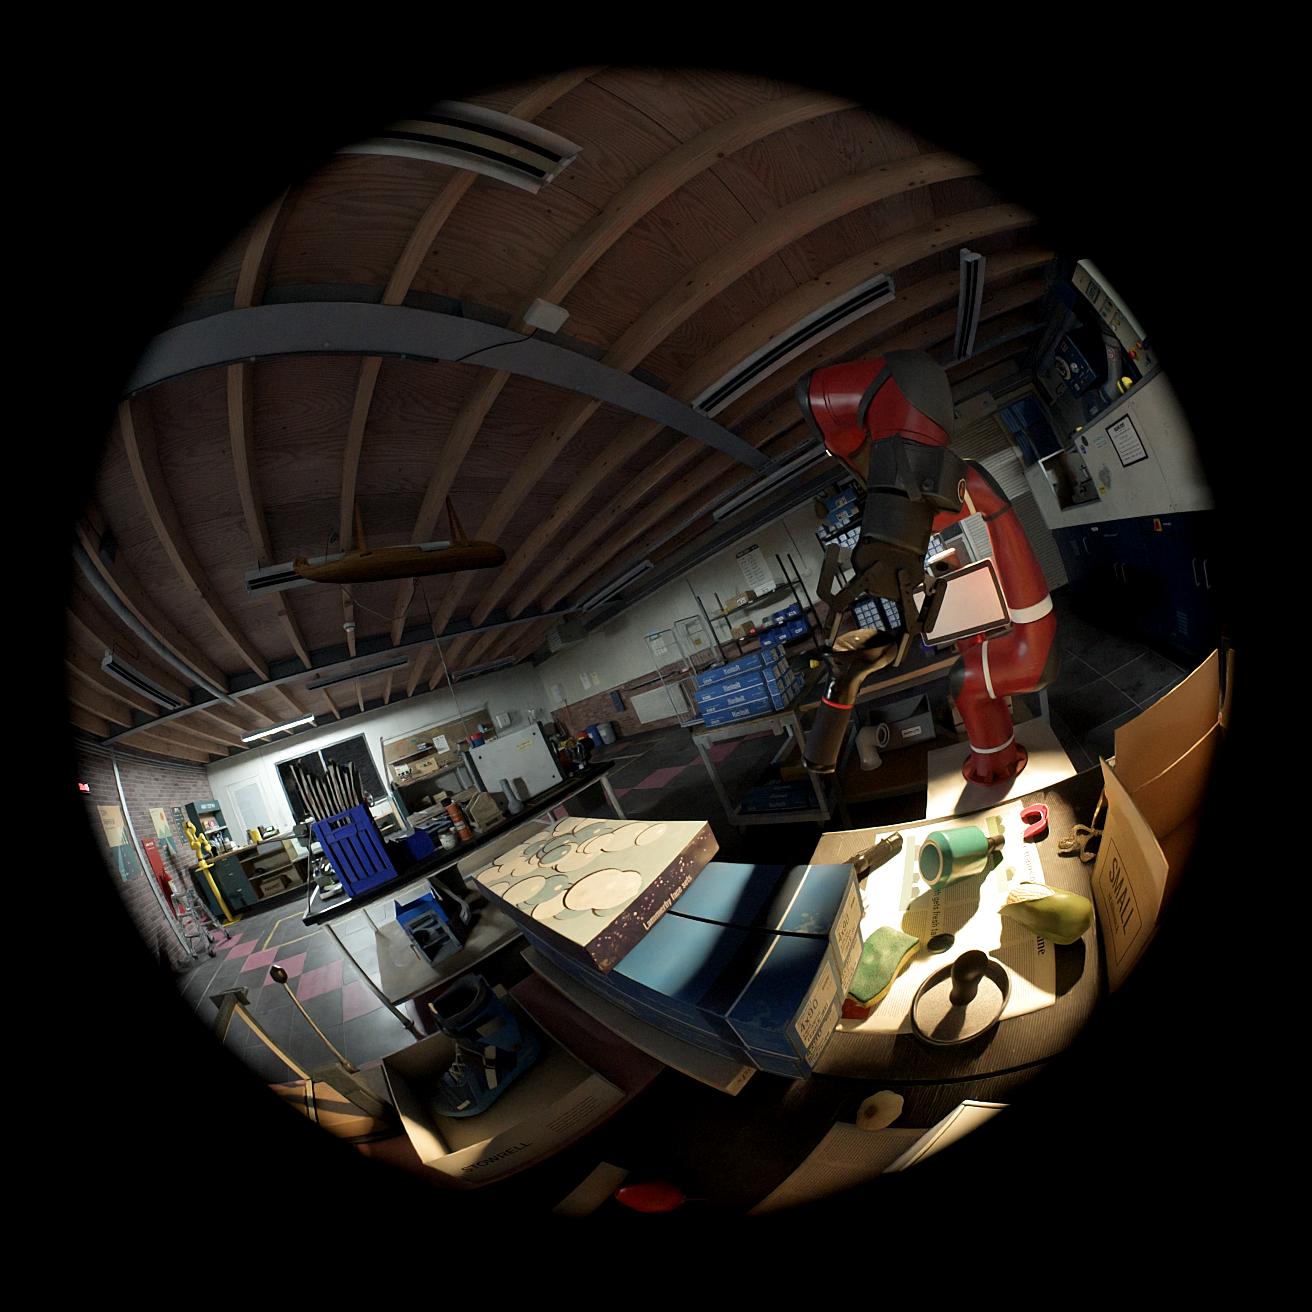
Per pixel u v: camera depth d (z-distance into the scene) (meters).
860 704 3.132
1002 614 0.521
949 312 1.204
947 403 0.196
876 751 1.553
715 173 0.447
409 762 6.436
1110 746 0.536
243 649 1.683
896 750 1.559
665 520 4.300
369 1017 0.683
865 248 0.807
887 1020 0.159
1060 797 0.247
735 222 0.736
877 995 0.194
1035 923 0.119
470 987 0.267
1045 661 0.384
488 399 1.292
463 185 0.258
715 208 0.652
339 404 0.937
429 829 1.710
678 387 1.885
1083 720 0.811
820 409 0.317
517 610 4.809
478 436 1.699
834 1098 0.089
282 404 0.696
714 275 0.981
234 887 1.618
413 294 0.666
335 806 1.098
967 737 1.228
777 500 4.574
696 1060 0.172
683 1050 0.190
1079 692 0.972
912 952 0.228
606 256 0.858
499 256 0.689
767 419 2.633
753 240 0.796
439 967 1.075
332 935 0.754
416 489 1.833
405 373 1.026
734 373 1.646
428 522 1.968
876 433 0.257
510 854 0.472
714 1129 0.093
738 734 1.752
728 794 2.663
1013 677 0.455
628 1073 0.203
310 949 1.219
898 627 3.241
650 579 6.395
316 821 0.962
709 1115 0.116
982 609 0.565
